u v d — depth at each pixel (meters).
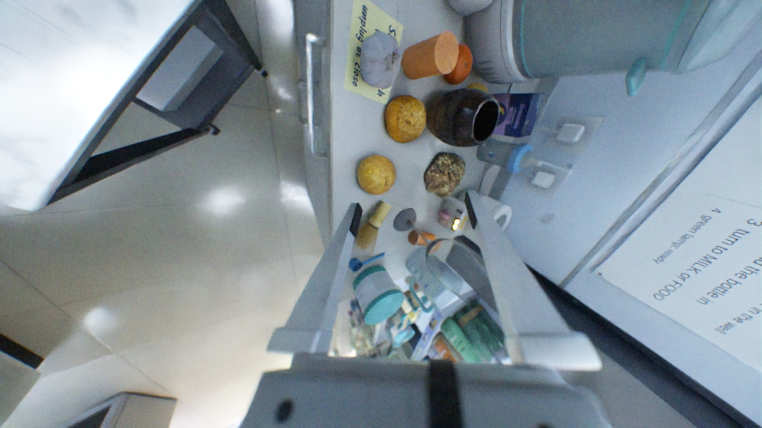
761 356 0.234
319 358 0.083
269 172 0.943
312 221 1.227
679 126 0.280
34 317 0.705
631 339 0.349
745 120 0.229
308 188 0.931
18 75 0.148
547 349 0.069
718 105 0.247
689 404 0.269
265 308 1.377
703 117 0.260
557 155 0.427
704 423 0.248
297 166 1.003
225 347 1.352
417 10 0.221
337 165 0.268
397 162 0.325
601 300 0.387
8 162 0.166
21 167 0.172
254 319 1.372
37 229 0.607
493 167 0.509
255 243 1.089
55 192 0.201
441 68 0.202
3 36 0.136
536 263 0.493
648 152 0.311
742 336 0.246
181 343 1.140
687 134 0.274
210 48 0.462
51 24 0.146
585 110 0.375
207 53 0.463
